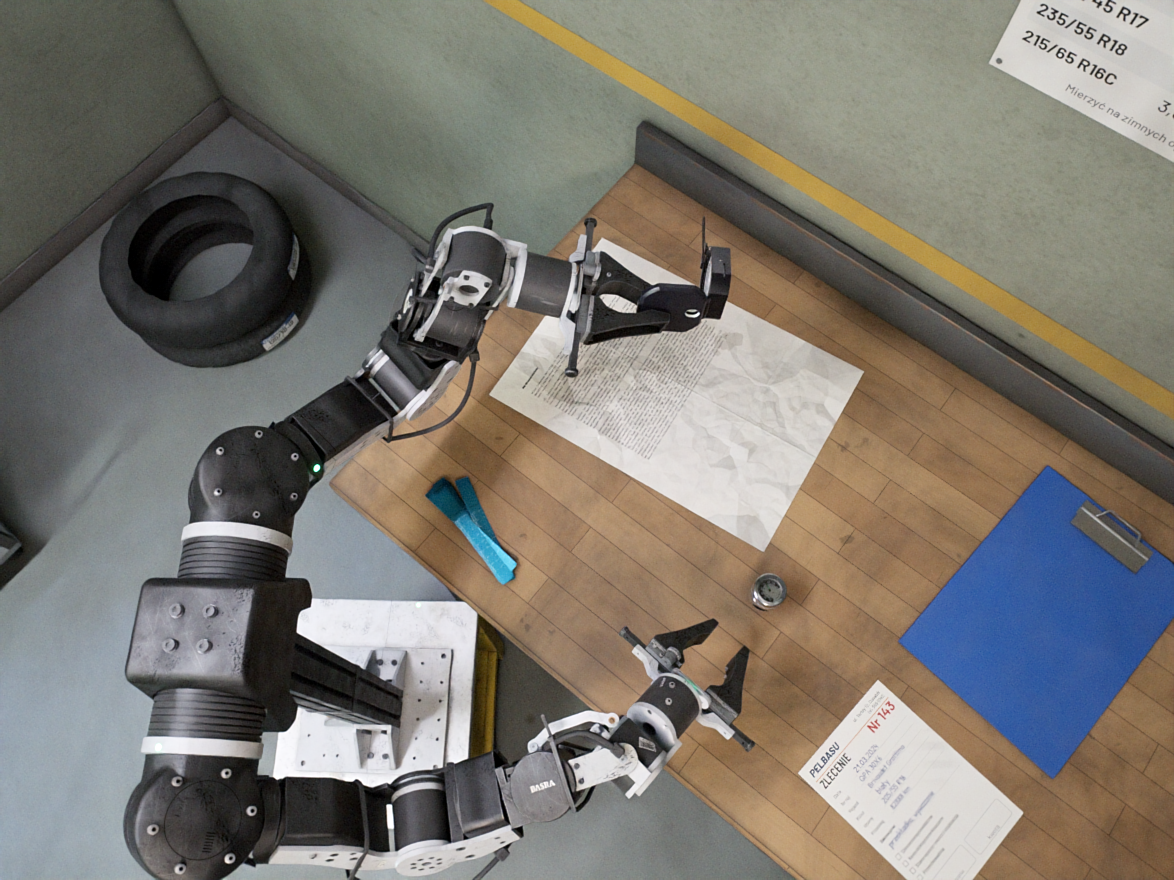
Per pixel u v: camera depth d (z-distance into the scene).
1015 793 1.017
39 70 2.046
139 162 2.428
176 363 2.274
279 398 2.229
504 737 1.909
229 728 0.775
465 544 1.147
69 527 2.113
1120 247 0.928
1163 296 0.938
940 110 0.950
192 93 2.433
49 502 2.139
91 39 2.104
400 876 1.811
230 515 0.836
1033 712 1.048
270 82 2.193
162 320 2.041
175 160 2.514
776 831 1.009
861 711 1.056
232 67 2.291
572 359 0.845
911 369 1.225
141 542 2.095
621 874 1.802
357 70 1.819
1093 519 1.132
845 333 1.249
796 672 1.076
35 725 1.940
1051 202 0.944
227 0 1.984
